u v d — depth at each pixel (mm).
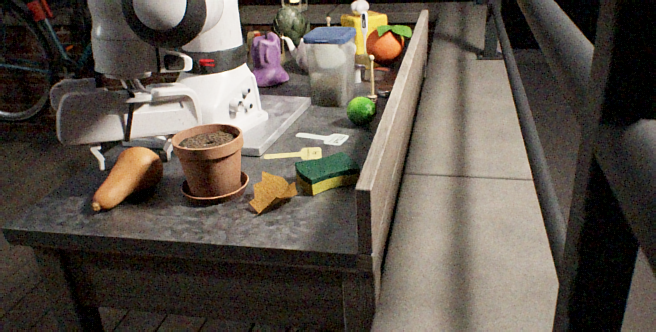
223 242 700
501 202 954
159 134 834
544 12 638
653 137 299
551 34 557
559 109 3522
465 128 1268
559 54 496
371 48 1380
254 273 741
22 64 3218
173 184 857
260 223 737
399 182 1068
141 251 730
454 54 1874
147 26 660
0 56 2768
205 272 758
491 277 768
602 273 388
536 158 695
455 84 1572
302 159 918
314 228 719
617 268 384
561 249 516
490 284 754
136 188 811
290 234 709
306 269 720
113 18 739
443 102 1438
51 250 785
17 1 2679
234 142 769
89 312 858
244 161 922
